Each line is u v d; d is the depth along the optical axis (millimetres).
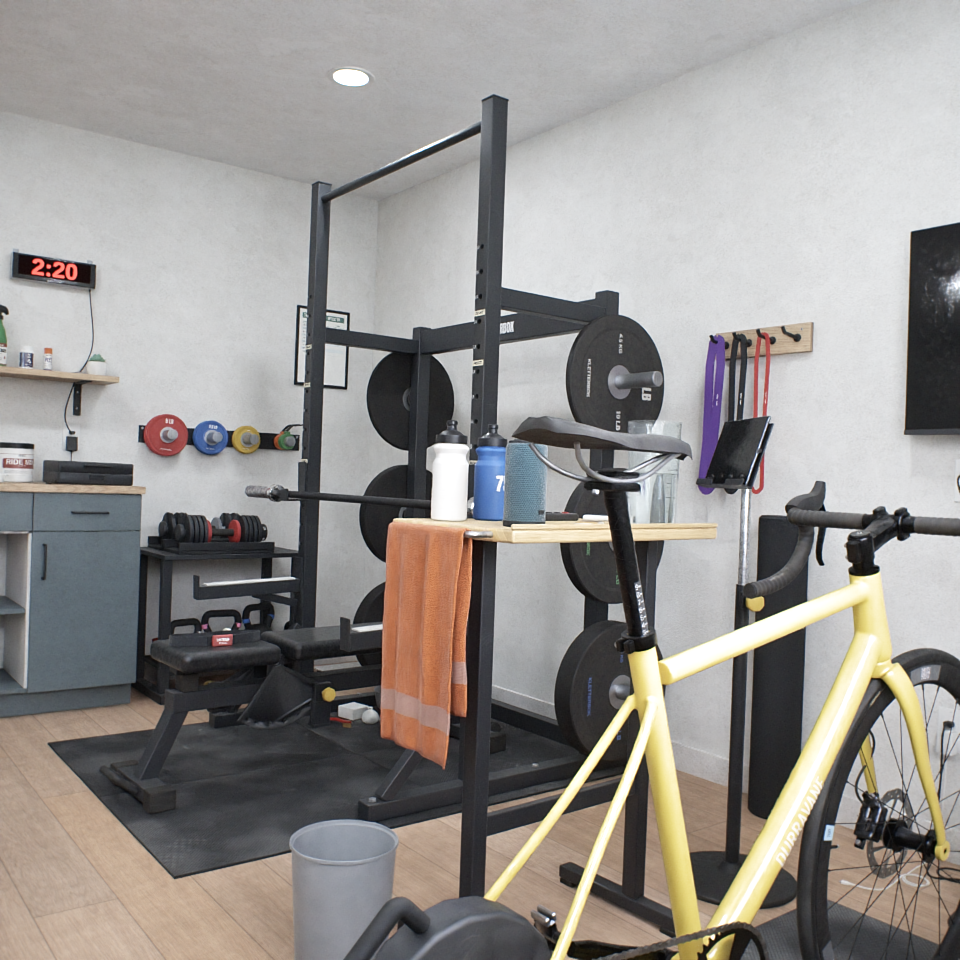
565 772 3014
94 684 3639
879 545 1484
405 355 4022
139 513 3735
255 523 4065
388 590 1823
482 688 1767
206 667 2689
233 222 4411
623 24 2912
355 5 2851
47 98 3646
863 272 2694
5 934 1880
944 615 2477
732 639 1265
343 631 2539
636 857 2067
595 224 3590
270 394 4546
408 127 3850
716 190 3129
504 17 2896
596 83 3357
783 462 2892
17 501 3455
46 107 3739
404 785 2893
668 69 3219
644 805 2079
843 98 2758
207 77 3413
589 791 1977
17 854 2274
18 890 2080
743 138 3045
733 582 3029
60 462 3618
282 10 2896
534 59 3182
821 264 2804
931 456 2519
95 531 3636
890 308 2625
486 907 1024
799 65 2881
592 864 1049
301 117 3777
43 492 3529
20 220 3838
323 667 4558
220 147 4158
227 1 2848
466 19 2918
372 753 3217
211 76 3403
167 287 4224
